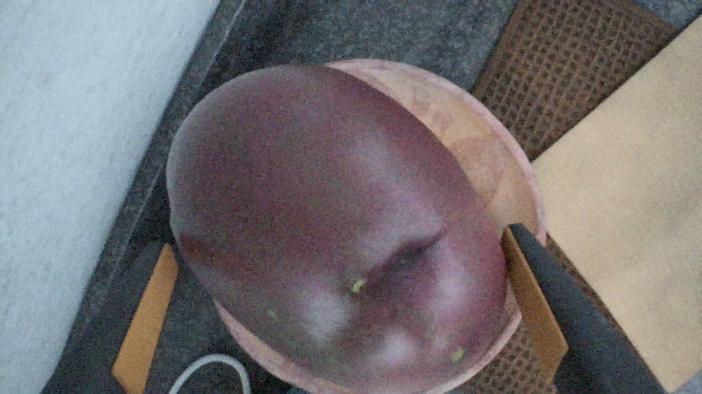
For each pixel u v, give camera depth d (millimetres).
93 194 274
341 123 83
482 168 281
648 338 307
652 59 306
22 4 164
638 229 307
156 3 242
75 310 313
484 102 327
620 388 64
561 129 320
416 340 77
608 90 315
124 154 286
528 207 244
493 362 328
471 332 82
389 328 77
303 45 347
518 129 324
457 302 77
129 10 225
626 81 310
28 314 261
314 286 79
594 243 312
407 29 336
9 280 232
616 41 314
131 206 302
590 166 313
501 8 327
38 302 267
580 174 314
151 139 307
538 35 321
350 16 342
